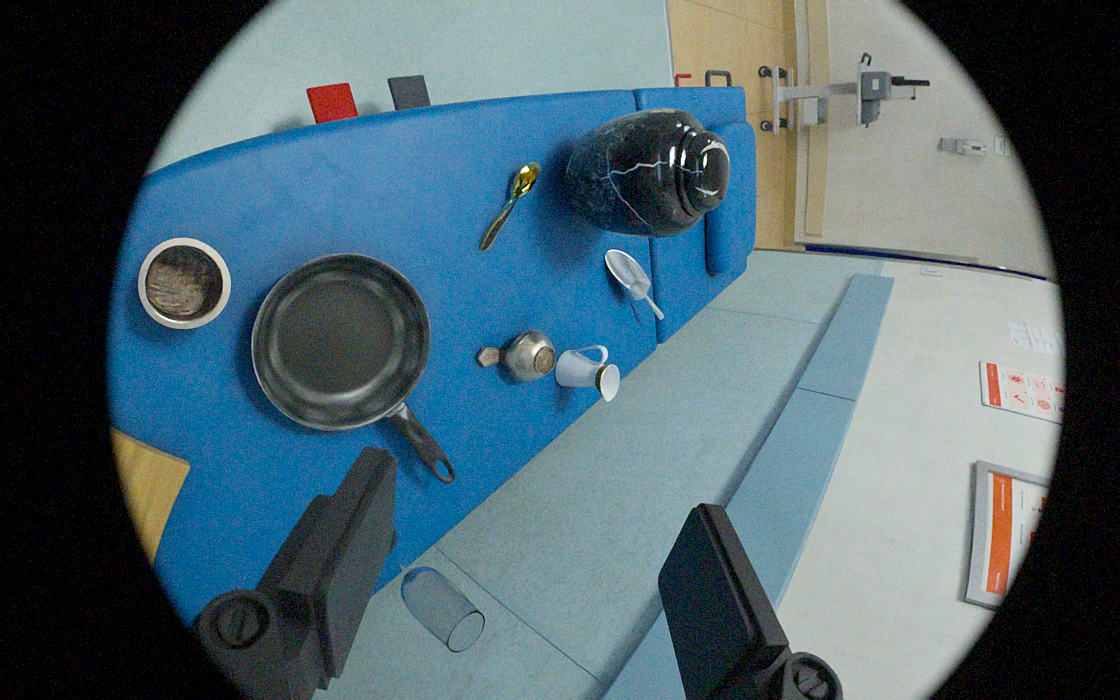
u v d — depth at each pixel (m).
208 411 0.387
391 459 0.090
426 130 0.508
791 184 3.561
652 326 1.055
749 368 1.169
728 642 0.077
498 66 1.207
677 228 0.618
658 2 1.722
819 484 0.756
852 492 0.750
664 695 0.503
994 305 1.240
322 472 0.497
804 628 0.561
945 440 0.806
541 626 0.633
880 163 3.046
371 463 0.085
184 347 0.360
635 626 0.612
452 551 0.787
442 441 0.631
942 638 0.489
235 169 0.362
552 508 0.845
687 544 0.103
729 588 0.082
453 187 0.557
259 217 0.391
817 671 0.069
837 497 0.748
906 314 1.286
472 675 0.578
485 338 0.654
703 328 1.423
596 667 0.566
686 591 0.098
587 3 1.412
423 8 0.986
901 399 0.944
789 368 1.136
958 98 2.453
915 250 3.174
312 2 0.781
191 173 0.332
